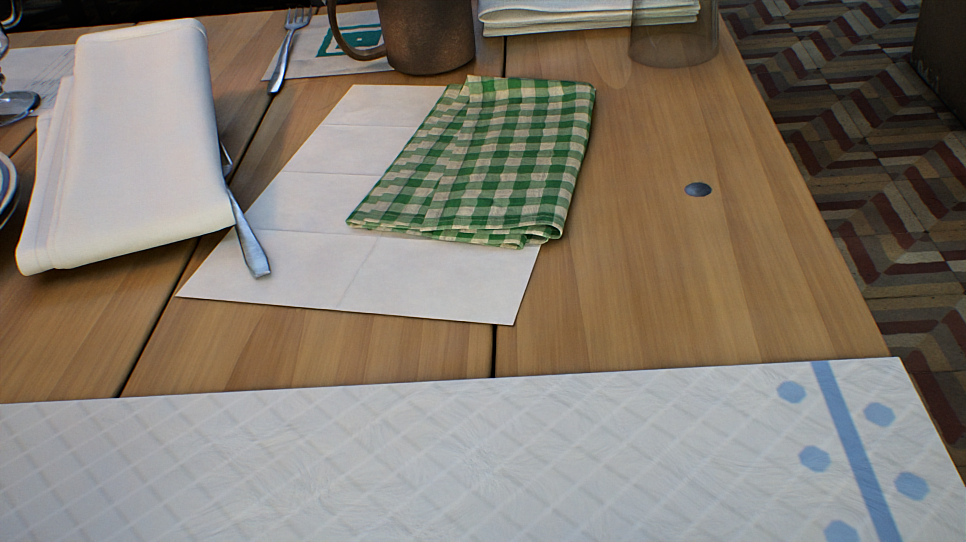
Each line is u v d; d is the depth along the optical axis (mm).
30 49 908
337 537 376
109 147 595
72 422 449
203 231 560
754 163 593
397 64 760
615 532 365
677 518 367
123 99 634
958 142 2027
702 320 470
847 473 378
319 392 450
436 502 386
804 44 2541
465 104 694
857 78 2335
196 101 624
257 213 600
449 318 490
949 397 1406
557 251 533
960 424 1359
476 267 526
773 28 2655
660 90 696
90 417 451
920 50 2284
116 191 569
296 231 577
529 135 635
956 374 1445
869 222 1808
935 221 1789
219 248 570
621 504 376
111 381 475
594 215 561
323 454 415
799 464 384
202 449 425
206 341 496
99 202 561
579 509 376
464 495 388
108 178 576
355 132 685
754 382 426
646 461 393
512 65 762
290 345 486
